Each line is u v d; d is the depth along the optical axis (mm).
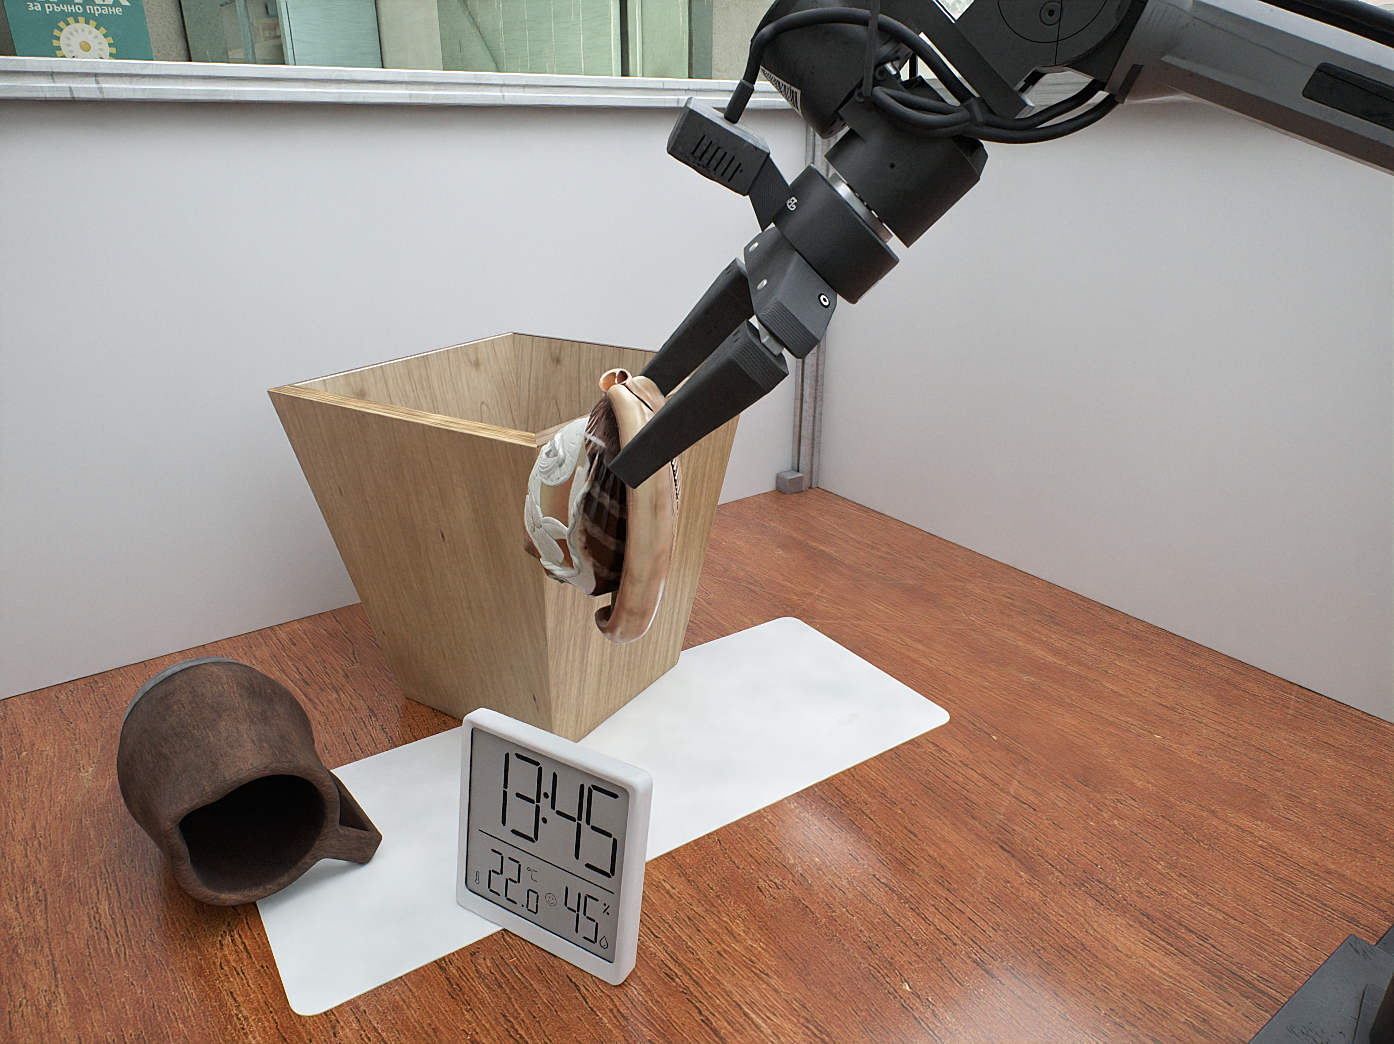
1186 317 926
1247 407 899
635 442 453
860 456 1338
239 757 615
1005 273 1079
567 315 1119
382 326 996
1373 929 640
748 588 1114
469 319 1050
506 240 1046
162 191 843
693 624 1033
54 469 862
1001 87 396
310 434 769
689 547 878
